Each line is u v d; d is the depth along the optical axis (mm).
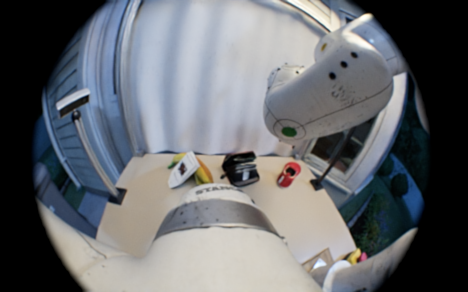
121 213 197
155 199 271
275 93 101
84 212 436
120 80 192
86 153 116
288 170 463
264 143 494
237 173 362
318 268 128
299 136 113
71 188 464
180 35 186
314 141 689
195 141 447
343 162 1286
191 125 402
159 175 343
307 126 95
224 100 356
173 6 98
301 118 90
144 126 347
